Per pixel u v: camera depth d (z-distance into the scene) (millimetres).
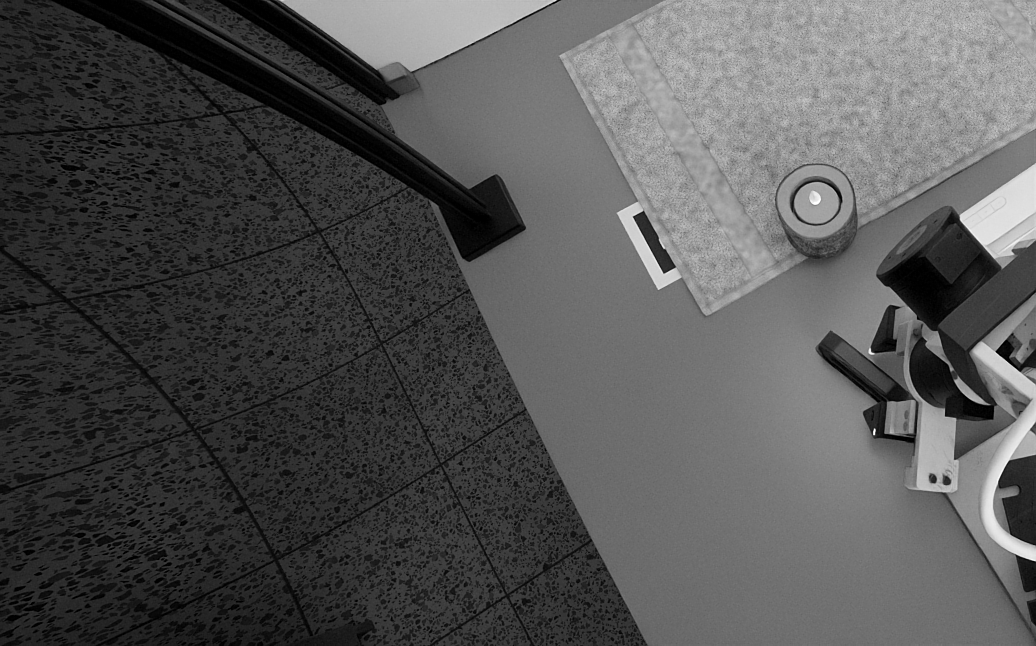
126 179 1439
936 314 362
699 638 521
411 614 1259
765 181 604
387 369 1363
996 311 306
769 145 612
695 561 534
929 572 537
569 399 560
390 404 1347
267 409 1341
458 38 622
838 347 521
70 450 1325
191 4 1527
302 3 548
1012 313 320
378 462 1321
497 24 632
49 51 1488
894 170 609
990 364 296
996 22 646
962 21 646
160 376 1354
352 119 426
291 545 1285
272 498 1304
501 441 1337
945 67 634
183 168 1448
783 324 579
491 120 617
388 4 568
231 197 1438
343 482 1311
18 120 1456
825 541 540
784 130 616
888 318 491
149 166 1446
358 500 1304
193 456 1321
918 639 525
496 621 1260
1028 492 534
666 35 635
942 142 617
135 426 1334
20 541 1295
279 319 1382
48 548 1292
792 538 540
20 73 1476
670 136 612
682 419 559
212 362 1361
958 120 622
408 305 1395
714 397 564
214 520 1296
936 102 626
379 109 1495
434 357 1371
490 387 1360
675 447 554
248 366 1359
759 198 600
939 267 338
